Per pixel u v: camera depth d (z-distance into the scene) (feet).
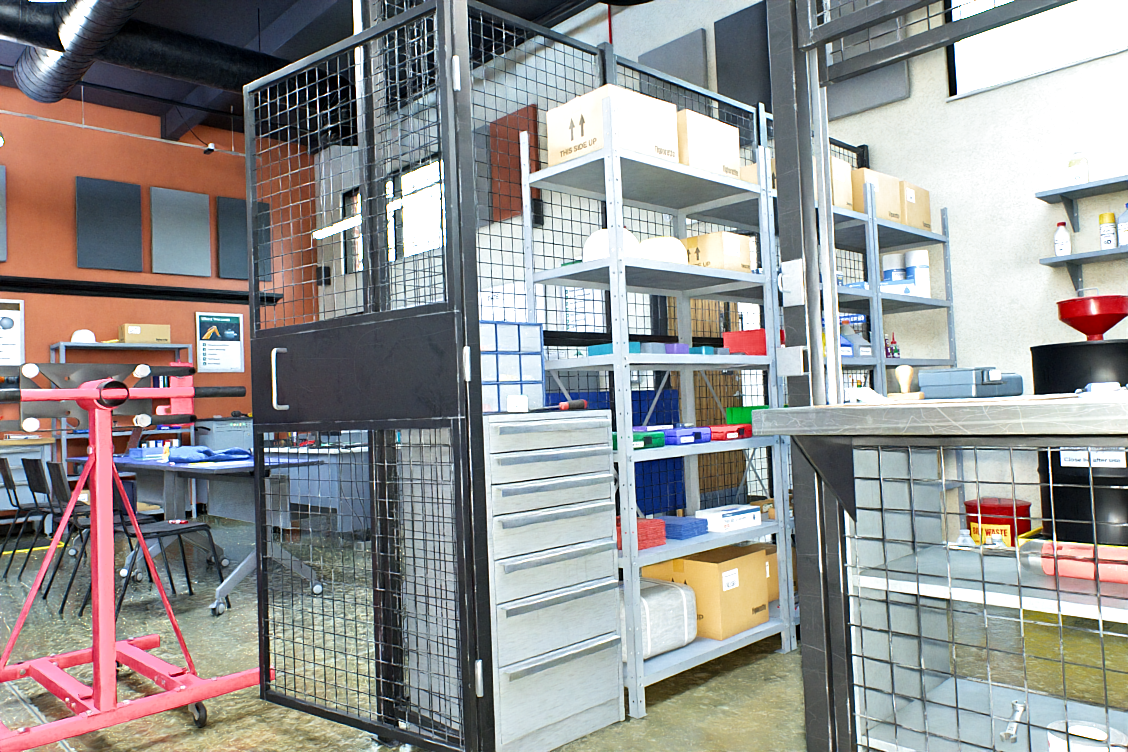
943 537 15.171
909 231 13.778
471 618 7.003
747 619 10.199
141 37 19.140
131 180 28.378
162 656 11.521
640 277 10.324
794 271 4.792
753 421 4.266
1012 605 4.140
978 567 4.800
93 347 27.189
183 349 29.235
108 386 8.492
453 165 7.152
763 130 13.499
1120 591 4.113
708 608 9.901
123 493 8.569
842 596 4.642
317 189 32.939
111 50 18.876
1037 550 4.510
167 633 12.762
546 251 23.051
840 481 4.468
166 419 9.249
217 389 8.857
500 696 7.417
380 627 8.169
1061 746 4.188
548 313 22.999
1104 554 4.277
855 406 3.966
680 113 10.074
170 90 26.867
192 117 27.118
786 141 4.842
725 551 10.564
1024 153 14.159
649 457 8.893
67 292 26.775
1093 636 10.624
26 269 26.087
